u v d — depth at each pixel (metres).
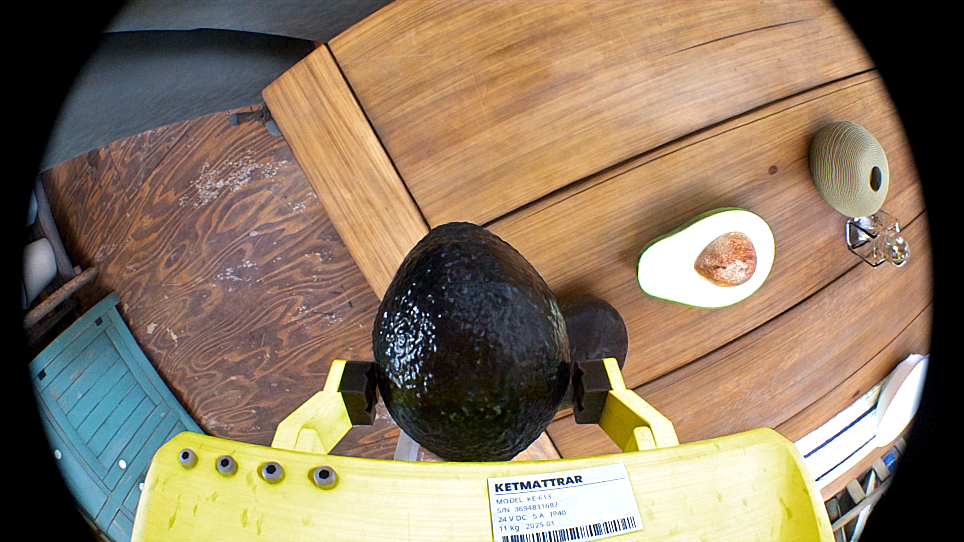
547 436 0.362
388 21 0.225
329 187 0.275
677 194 0.265
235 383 1.338
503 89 0.243
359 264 0.298
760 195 0.259
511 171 0.266
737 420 0.352
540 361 0.124
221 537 0.073
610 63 0.231
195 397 1.400
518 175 0.267
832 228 0.262
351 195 0.277
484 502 0.089
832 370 0.325
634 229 0.278
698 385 0.333
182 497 0.079
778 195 0.257
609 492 0.089
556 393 0.132
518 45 0.230
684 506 0.083
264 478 0.090
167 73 0.326
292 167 1.006
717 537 0.074
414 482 0.093
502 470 0.097
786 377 0.329
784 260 0.279
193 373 1.342
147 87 0.313
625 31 0.220
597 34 0.223
